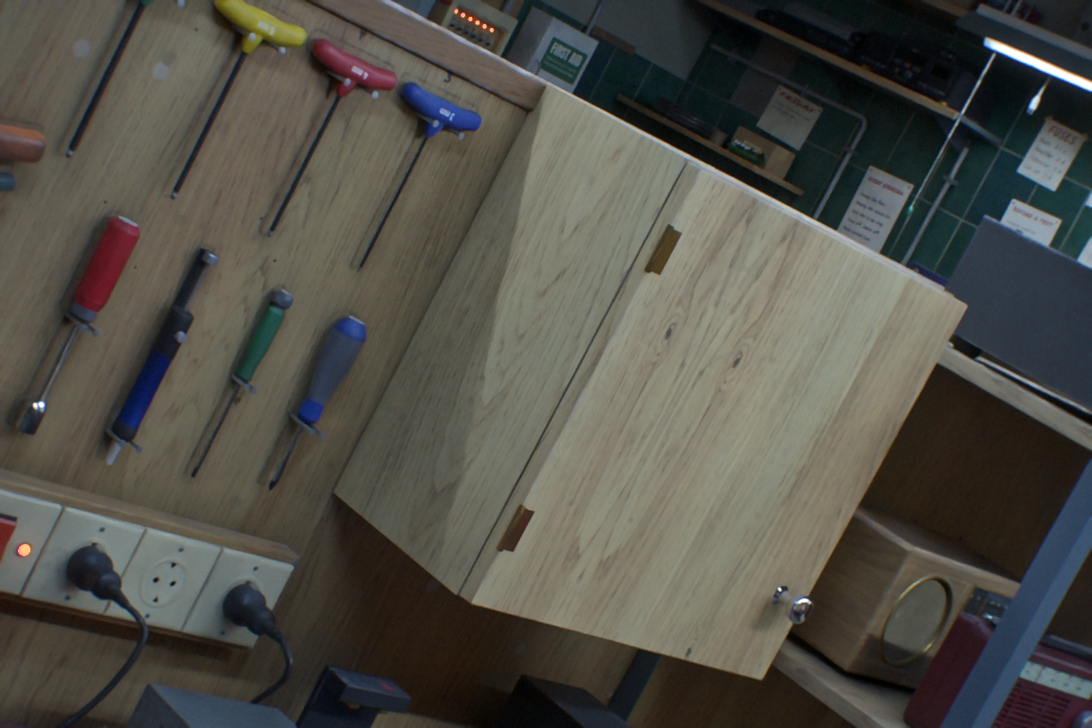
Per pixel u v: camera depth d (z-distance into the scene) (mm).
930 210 7796
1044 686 2330
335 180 1968
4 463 1884
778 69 8451
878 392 2182
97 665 2034
